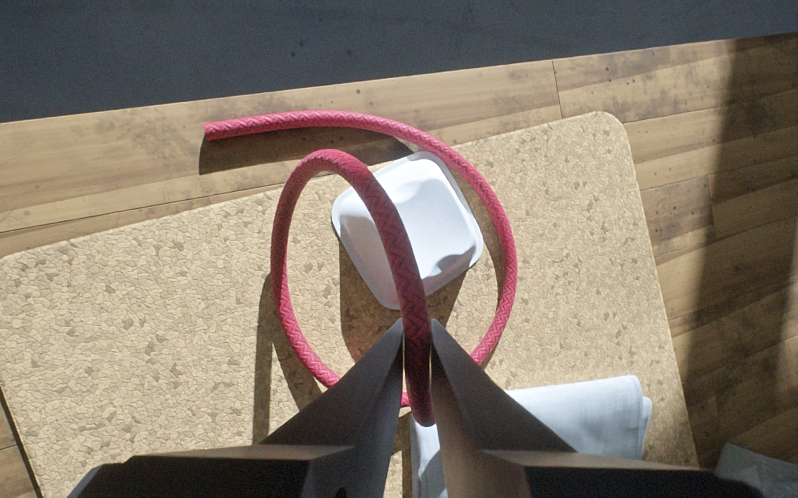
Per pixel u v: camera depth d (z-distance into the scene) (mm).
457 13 1150
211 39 975
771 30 1497
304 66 1036
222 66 982
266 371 199
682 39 1380
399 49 1105
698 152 280
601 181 253
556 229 244
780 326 305
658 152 270
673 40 1369
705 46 280
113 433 181
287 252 201
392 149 219
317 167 147
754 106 294
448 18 1143
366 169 125
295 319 197
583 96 253
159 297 186
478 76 233
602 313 255
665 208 272
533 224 240
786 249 306
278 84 1019
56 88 890
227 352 194
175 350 188
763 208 298
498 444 69
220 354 193
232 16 987
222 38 981
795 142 306
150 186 187
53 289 174
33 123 175
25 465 176
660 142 270
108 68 917
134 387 183
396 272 111
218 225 192
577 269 249
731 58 287
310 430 72
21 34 871
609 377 257
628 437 250
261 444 69
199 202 193
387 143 218
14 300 171
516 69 239
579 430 236
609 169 254
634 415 249
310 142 207
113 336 181
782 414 307
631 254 260
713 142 283
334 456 58
